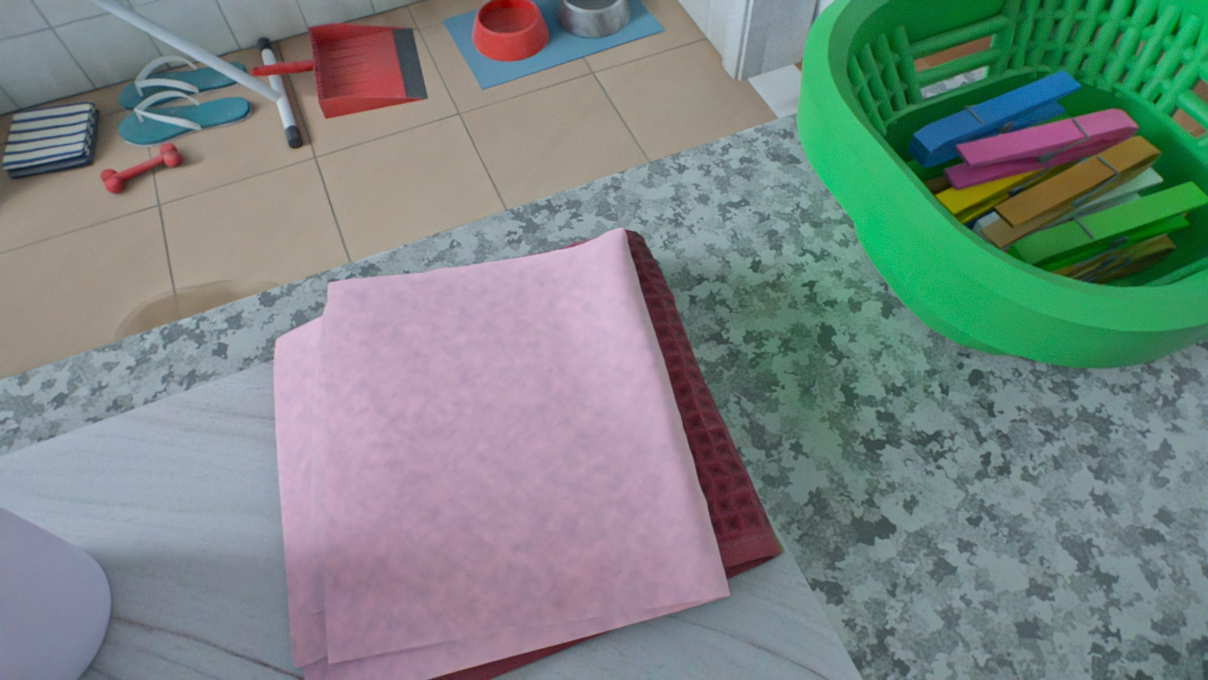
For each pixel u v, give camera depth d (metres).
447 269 0.279
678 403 0.248
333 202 1.487
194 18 1.624
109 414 0.276
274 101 1.607
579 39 1.726
